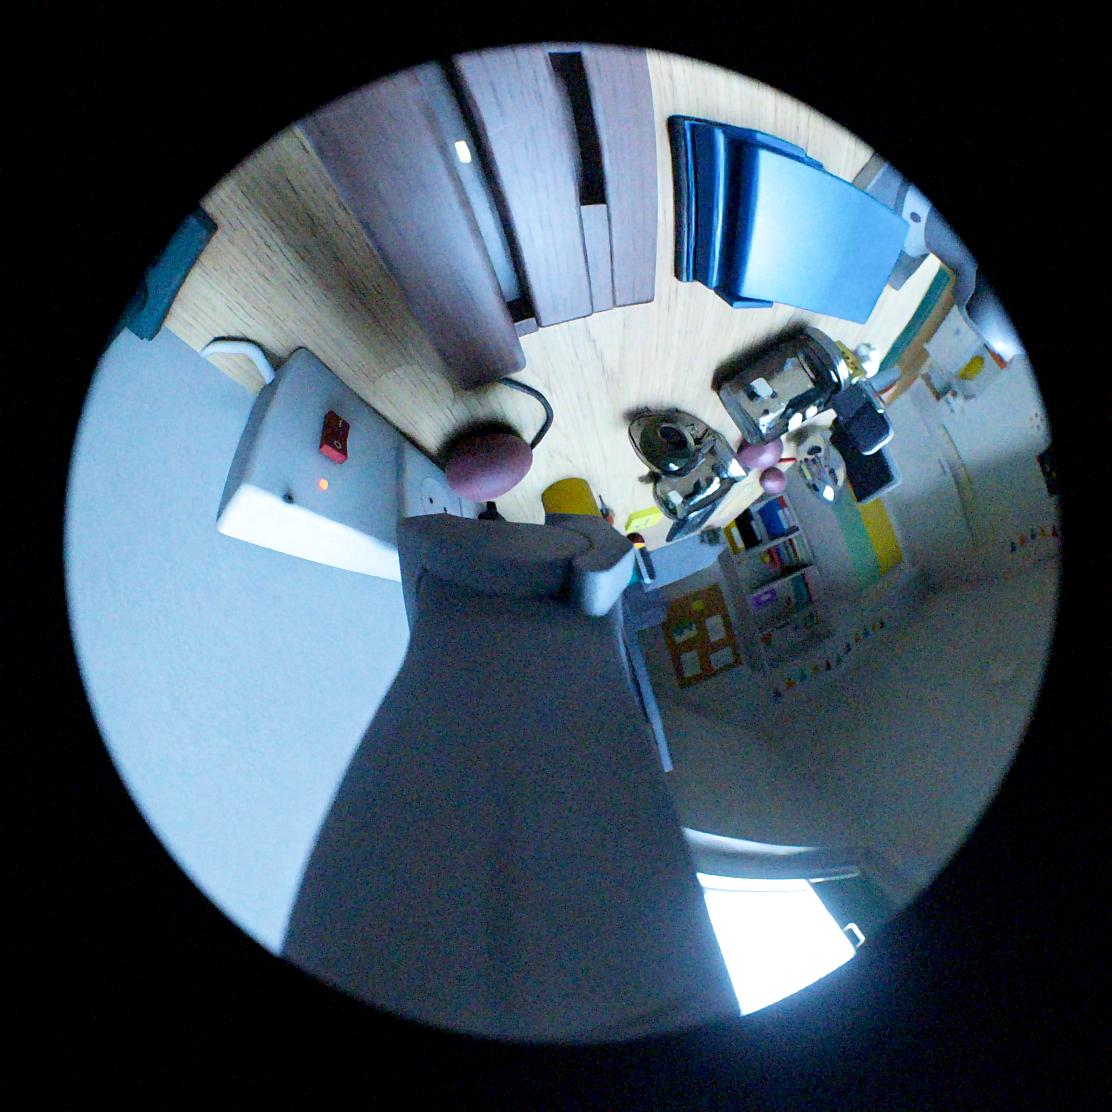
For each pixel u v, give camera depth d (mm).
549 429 257
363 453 145
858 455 814
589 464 339
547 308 104
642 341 178
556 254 77
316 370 103
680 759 928
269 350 78
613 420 268
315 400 104
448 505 232
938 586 1371
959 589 951
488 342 88
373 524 143
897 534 2907
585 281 93
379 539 145
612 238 74
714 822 492
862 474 828
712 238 75
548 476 340
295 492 89
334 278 68
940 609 1107
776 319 153
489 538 83
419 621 65
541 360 178
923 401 1078
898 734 611
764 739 1632
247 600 95
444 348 83
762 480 504
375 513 147
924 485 1398
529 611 67
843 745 950
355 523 127
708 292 134
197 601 59
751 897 229
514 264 95
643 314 153
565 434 271
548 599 74
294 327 78
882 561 1436
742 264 75
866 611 1819
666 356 196
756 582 2176
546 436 266
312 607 148
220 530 66
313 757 96
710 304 145
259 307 51
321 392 109
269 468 74
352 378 132
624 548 84
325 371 111
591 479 377
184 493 55
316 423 105
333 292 75
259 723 73
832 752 971
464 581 73
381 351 126
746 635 2025
